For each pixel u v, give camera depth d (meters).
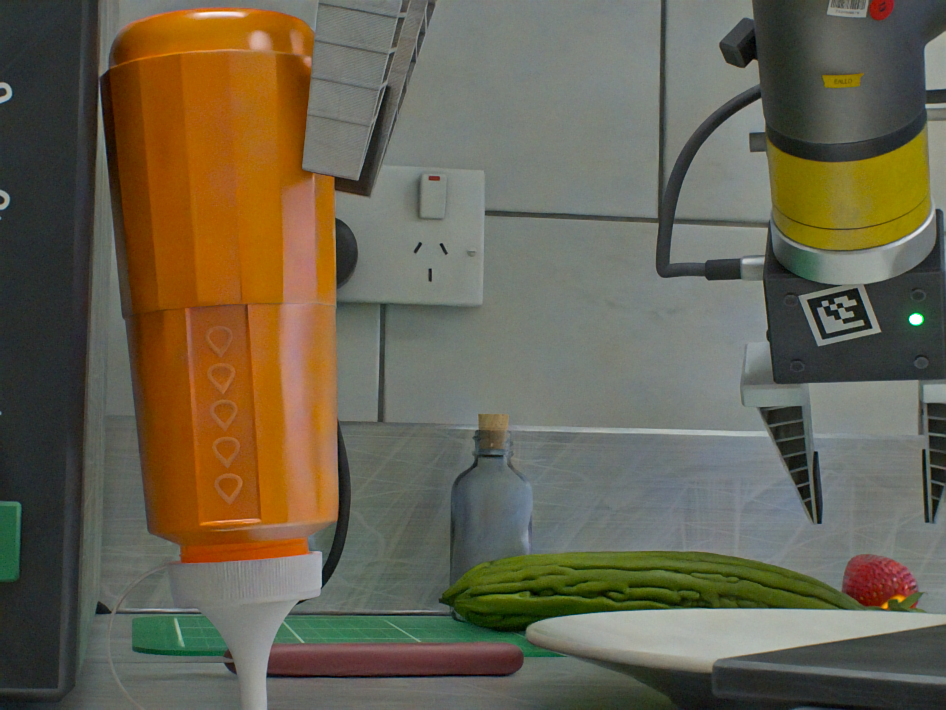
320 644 0.676
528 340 1.015
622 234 1.028
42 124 0.484
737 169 1.042
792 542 1.011
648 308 1.028
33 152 0.483
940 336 0.769
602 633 0.663
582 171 1.026
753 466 1.010
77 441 0.483
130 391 0.976
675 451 1.003
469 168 1.015
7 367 0.479
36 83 0.484
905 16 0.694
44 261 0.482
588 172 1.027
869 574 0.877
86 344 0.486
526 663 0.741
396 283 0.993
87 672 0.677
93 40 0.491
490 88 1.020
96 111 0.509
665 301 1.030
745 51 0.734
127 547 0.949
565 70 1.028
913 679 0.273
